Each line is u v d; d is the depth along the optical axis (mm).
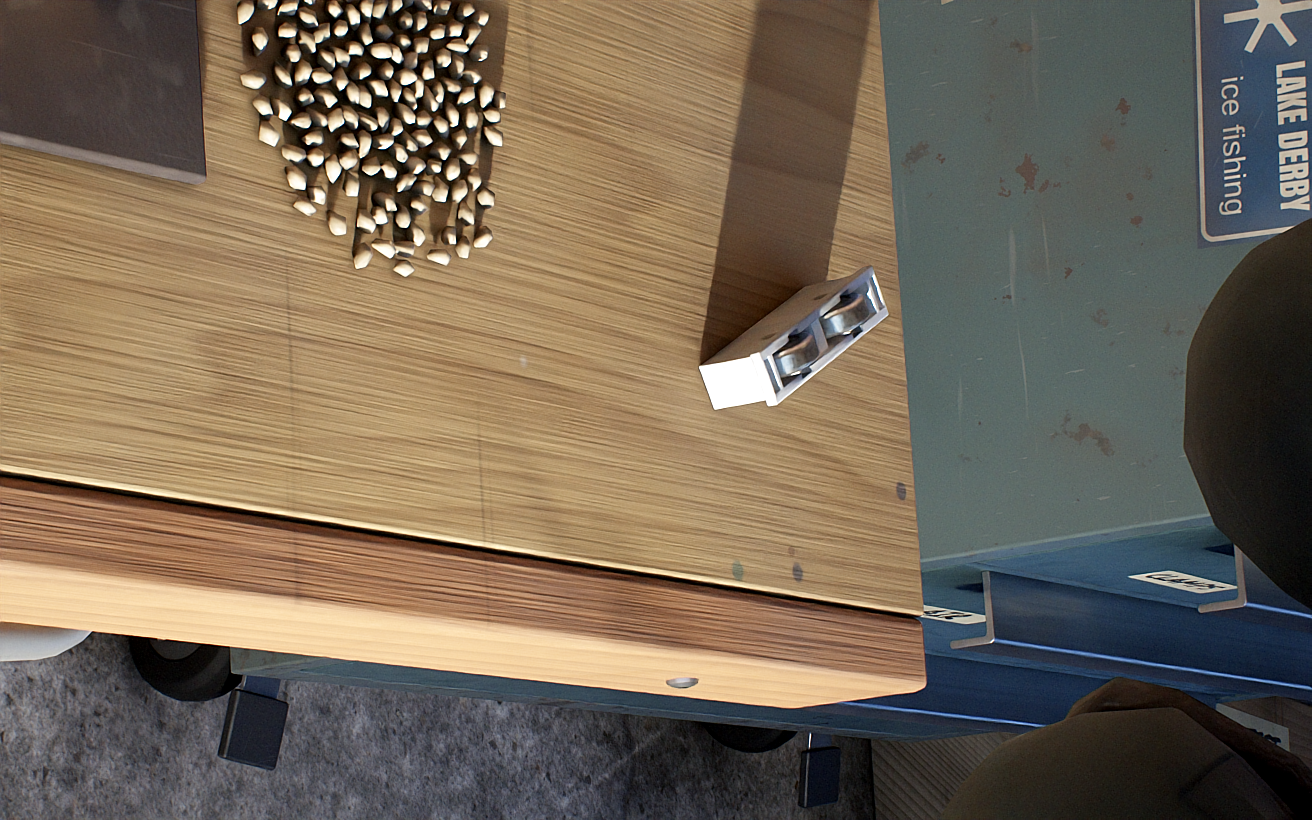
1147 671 1789
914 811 2563
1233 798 115
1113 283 1576
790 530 864
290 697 2080
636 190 833
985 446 1603
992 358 1607
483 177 785
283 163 729
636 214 832
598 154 823
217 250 708
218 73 717
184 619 712
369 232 744
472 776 2208
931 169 1639
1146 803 114
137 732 1970
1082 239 1588
